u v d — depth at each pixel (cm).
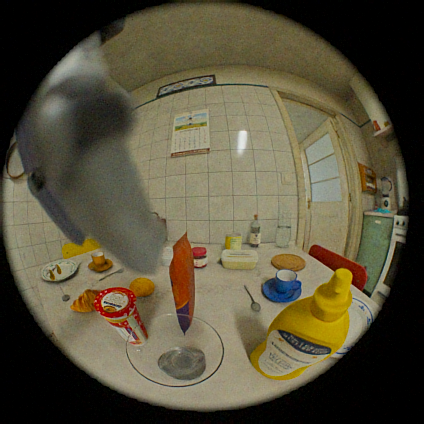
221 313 18.7
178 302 12.6
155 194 79.5
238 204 69.3
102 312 6.5
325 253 28.5
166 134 77.7
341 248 63.6
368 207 37.9
